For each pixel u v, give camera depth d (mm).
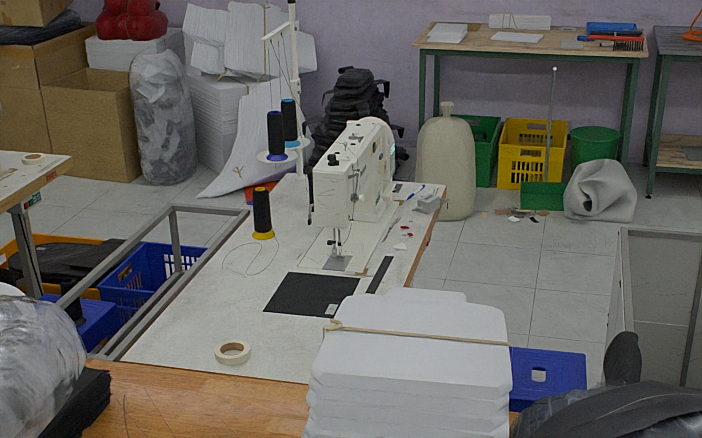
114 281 3394
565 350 3422
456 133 4392
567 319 3634
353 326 1576
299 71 5193
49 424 1617
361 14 5271
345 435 1381
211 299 2232
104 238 4379
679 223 4485
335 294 2249
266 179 4971
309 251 2474
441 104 4448
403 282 2305
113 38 5235
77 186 5006
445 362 1426
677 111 5101
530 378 2455
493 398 1358
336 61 5431
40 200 3056
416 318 1637
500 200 4777
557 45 4614
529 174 4852
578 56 4541
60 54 5172
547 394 2388
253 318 2145
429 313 1674
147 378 1918
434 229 4445
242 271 2370
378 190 2658
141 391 1875
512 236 4362
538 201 4746
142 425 1769
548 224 4488
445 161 4406
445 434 1365
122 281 3457
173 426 1765
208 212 2817
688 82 5020
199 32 5001
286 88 5040
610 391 1495
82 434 1746
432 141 4393
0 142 5264
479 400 1358
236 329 2099
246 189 4931
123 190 4948
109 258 2493
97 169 5060
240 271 2370
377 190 2644
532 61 5163
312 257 2439
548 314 3672
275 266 2395
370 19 5272
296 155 2731
